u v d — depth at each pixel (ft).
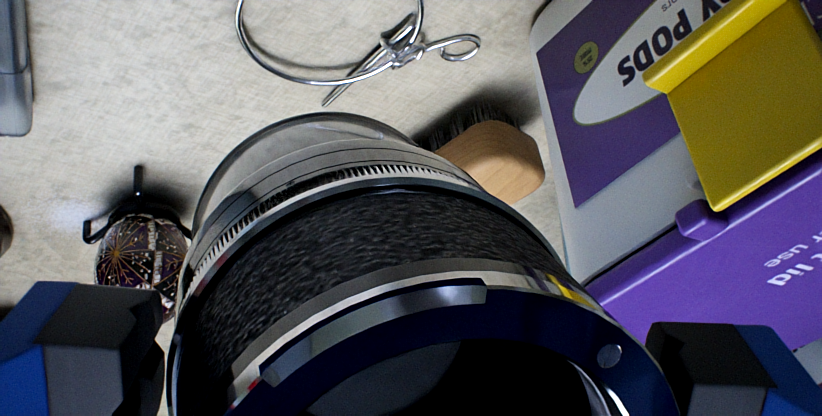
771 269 0.854
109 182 1.264
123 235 1.237
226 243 0.359
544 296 0.269
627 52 0.922
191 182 1.296
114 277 1.208
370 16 1.054
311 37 1.070
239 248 0.340
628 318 0.906
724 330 0.343
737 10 0.713
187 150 1.227
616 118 0.912
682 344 0.332
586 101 0.958
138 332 0.332
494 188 1.215
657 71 0.773
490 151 1.160
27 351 0.290
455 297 0.267
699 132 0.757
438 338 0.265
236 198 0.392
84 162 1.214
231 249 0.341
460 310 0.263
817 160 0.697
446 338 0.266
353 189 0.344
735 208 0.754
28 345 0.294
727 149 0.729
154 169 1.254
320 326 0.261
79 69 1.053
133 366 0.316
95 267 1.241
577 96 0.973
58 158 1.197
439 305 0.263
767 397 0.304
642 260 0.829
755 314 0.958
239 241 0.340
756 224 0.760
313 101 1.178
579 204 0.927
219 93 1.133
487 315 0.266
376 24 1.068
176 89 1.113
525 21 1.104
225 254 0.341
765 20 0.722
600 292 0.865
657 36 0.890
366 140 0.411
